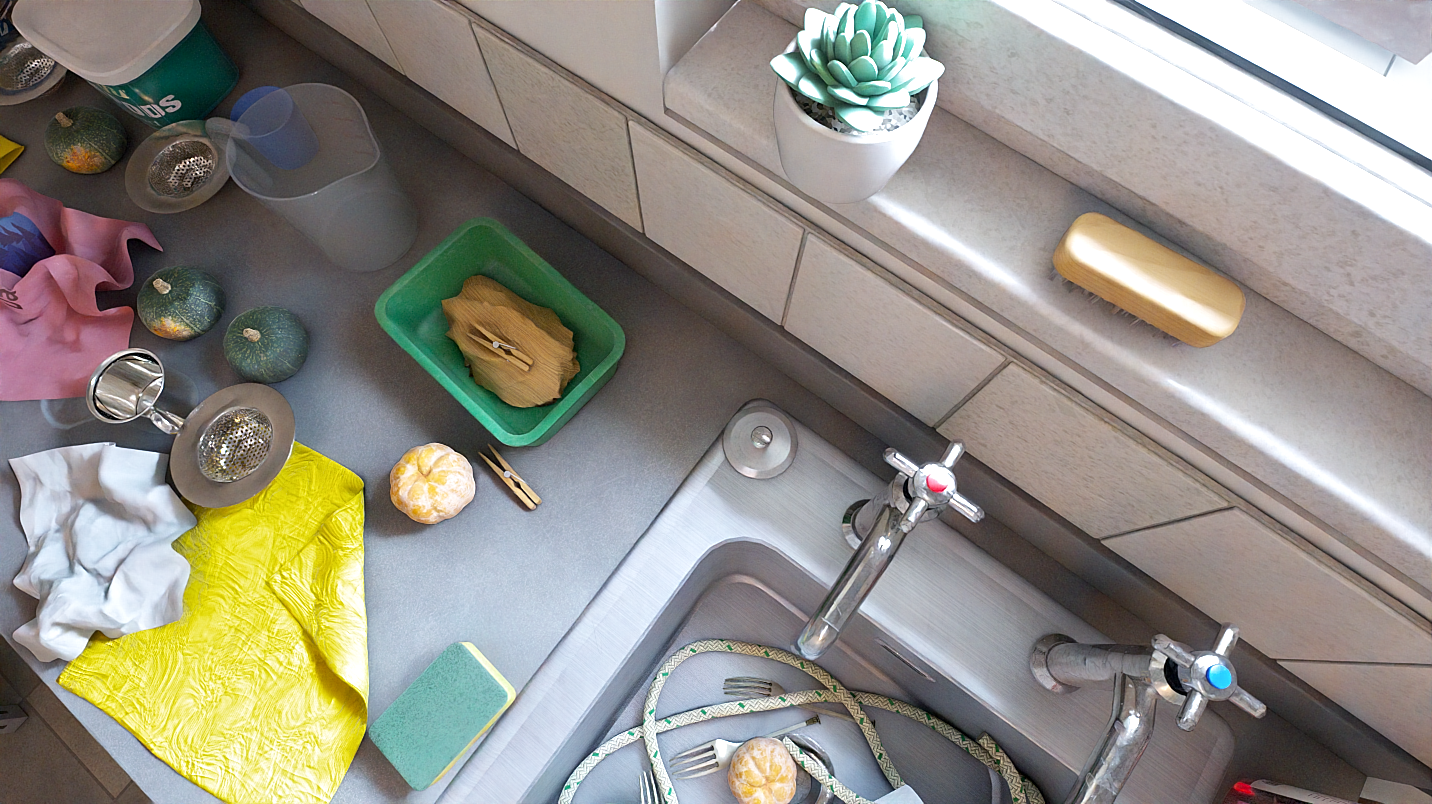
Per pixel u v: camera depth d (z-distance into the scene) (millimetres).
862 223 427
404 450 637
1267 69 308
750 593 761
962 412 513
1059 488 511
